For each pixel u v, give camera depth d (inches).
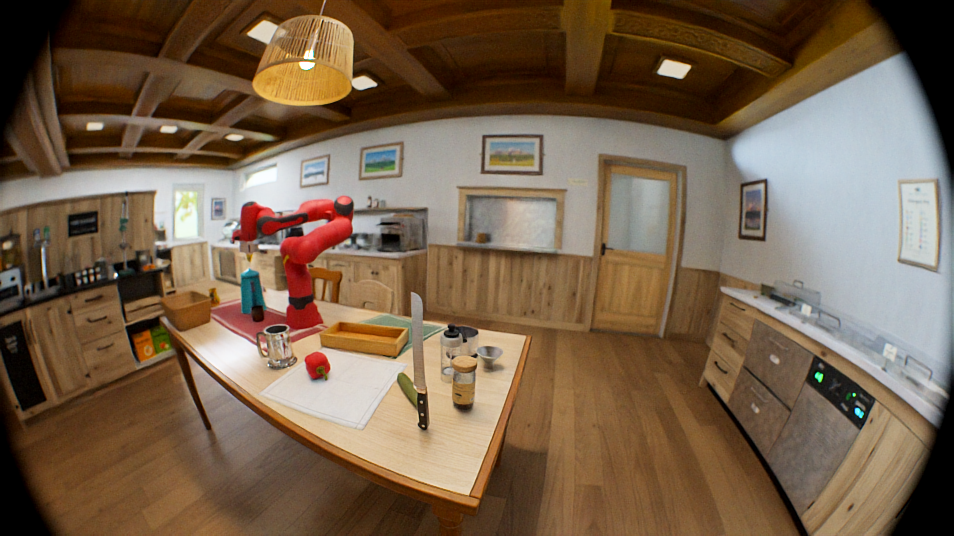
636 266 118.83
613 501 37.70
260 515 27.93
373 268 124.95
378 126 136.08
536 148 118.24
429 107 117.97
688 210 101.88
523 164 121.47
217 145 139.95
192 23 26.14
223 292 153.87
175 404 44.63
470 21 56.19
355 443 19.85
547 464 49.82
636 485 40.32
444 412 25.49
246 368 27.48
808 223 41.71
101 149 50.31
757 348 45.56
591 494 40.42
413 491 16.21
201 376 61.08
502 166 124.50
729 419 52.14
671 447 48.63
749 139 67.85
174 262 145.83
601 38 55.47
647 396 71.44
